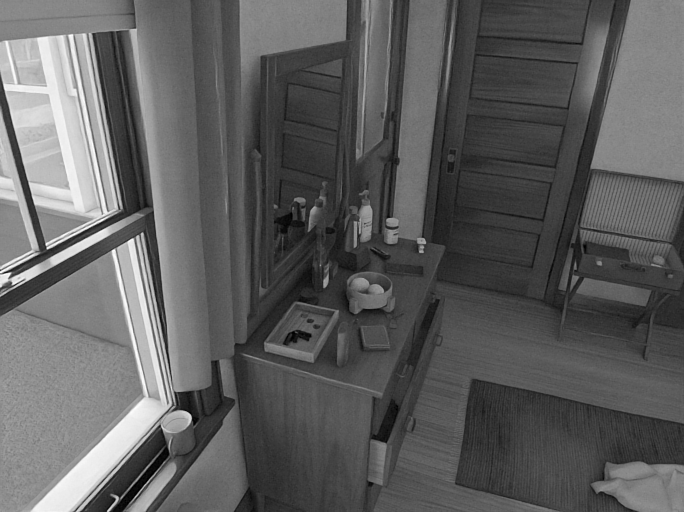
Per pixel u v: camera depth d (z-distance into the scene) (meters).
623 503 1.930
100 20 0.840
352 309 1.650
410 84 3.013
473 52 2.804
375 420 1.439
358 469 1.533
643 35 2.458
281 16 1.435
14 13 0.693
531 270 3.262
